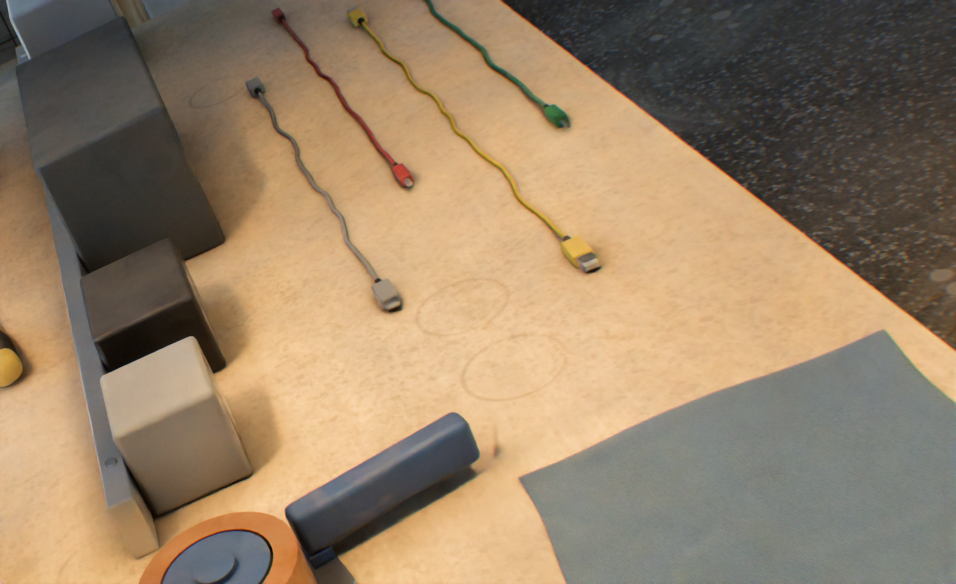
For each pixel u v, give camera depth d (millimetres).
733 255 1082
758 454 910
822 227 2414
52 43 1888
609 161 1258
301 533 975
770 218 1100
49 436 1273
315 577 981
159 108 1361
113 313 1239
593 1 3446
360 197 1389
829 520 846
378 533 997
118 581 1071
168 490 1102
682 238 1125
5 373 1361
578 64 1424
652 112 2929
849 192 2459
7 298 1528
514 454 1004
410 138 1444
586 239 1178
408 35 1647
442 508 990
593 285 1124
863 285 997
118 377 1140
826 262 1033
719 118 2810
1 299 1532
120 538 1112
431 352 1140
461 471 1013
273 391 1187
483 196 1297
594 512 927
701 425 952
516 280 1172
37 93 1530
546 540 926
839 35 2874
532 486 970
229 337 1282
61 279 1512
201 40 1908
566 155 1295
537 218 1232
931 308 2157
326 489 981
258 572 928
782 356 974
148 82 1423
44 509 1186
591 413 1006
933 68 2651
